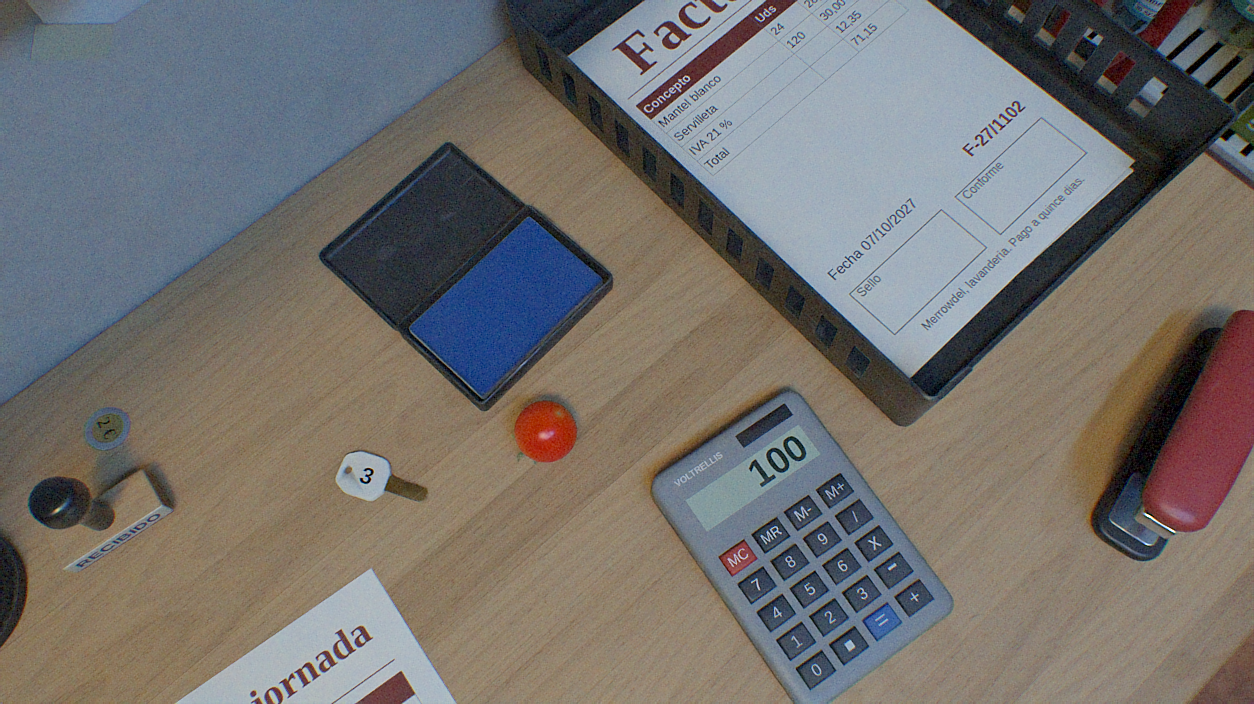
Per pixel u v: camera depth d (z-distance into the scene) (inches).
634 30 26.30
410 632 21.29
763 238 24.11
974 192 24.41
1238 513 21.81
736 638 21.14
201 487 22.55
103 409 23.14
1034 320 23.48
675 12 26.47
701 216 24.46
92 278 22.57
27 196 19.68
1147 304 23.56
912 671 20.83
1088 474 22.18
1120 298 23.62
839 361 22.59
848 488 21.44
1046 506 21.96
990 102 25.28
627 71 25.86
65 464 22.80
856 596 20.75
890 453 22.45
